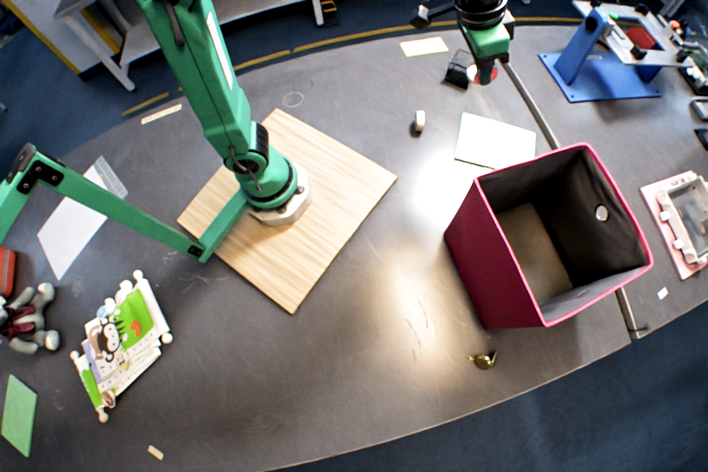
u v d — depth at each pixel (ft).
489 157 2.611
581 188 1.893
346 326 2.317
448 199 2.548
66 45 4.994
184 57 0.919
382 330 2.318
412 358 2.281
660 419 4.799
